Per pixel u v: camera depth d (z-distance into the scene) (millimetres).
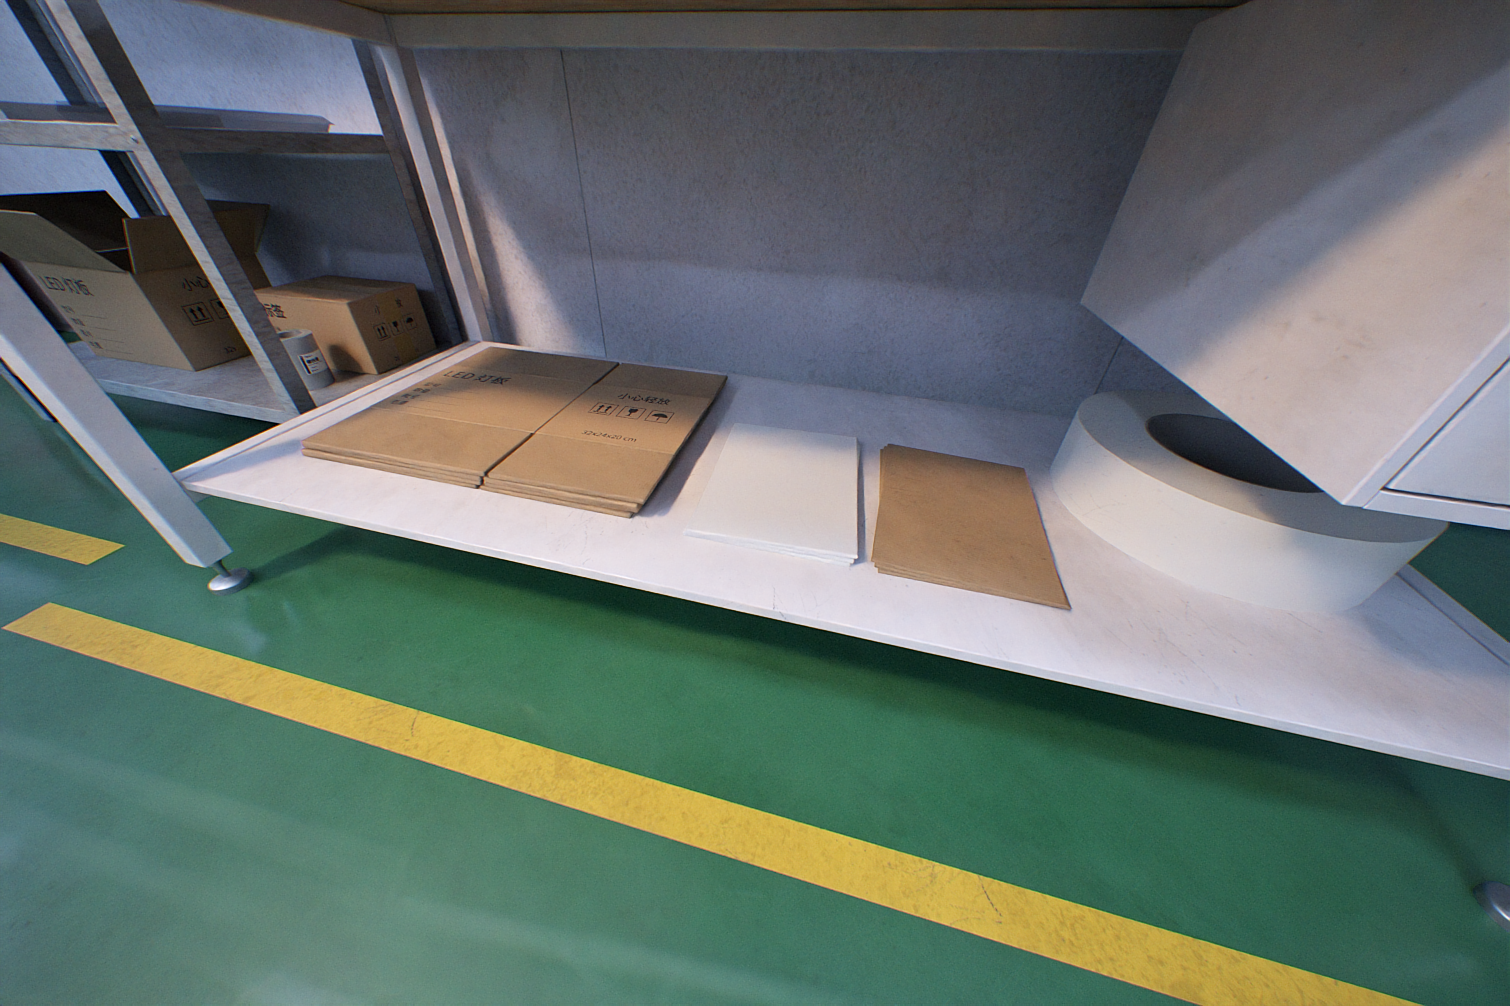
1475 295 239
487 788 533
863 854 495
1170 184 506
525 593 763
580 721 598
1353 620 530
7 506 888
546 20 782
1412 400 259
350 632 692
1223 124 440
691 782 545
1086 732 610
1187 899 474
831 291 987
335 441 697
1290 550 502
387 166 1064
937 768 567
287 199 1169
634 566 559
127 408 1207
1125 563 593
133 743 558
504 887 463
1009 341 959
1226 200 421
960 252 894
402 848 485
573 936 436
